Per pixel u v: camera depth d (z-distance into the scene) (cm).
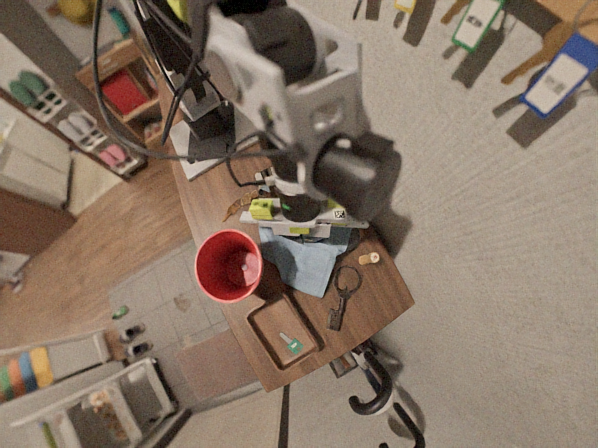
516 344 13.2
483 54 7.1
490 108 9.0
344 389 59.5
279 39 7.0
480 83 8.6
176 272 114.8
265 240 33.2
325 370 80.4
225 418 76.2
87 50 61.7
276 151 9.7
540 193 8.1
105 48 61.8
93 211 125.9
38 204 87.6
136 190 130.6
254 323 30.1
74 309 103.1
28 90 35.6
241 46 7.0
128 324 103.9
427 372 38.7
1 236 68.7
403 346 48.5
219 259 29.7
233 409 83.5
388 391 24.4
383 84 16.9
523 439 11.7
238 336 30.0
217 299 22.5
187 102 26.1
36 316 97.2
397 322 46.1
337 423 44.0
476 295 17.9
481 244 15.3
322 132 11.5
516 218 10.7
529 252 10.3
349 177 10.9
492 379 17.5
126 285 111.0
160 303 109.1
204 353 101.2
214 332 106.0
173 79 20.5
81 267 112.6
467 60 8.3
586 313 6.0
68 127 63.7
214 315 108.7
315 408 55.8
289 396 70.8
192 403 92.5
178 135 39.7
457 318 22.7
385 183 11.8
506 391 15.0
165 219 124.2
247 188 37.0
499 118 8.8
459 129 12.4
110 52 61.2
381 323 30.8
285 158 15.6
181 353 100.4
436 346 30.9
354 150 10.3
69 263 112.9
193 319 107.5
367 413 23.4
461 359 24.0
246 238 25.2
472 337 20.3
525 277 11.2
